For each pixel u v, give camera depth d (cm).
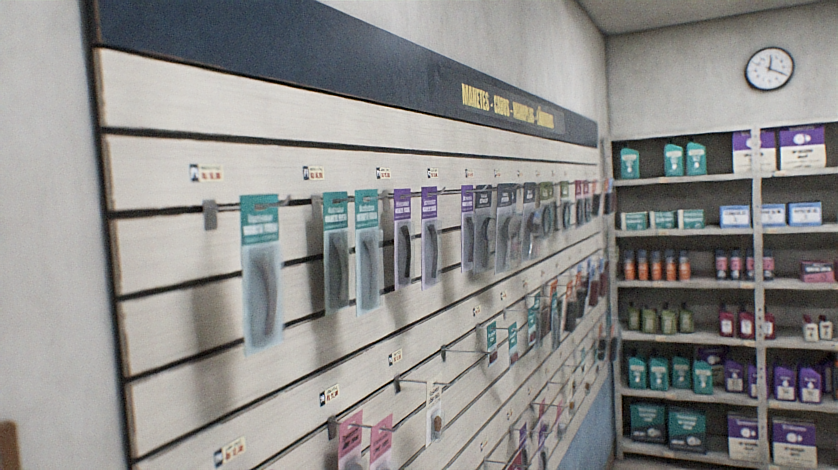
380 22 133.4
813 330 341.6
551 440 248.9
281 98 99.3
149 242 75.5
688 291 398.9
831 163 358.3
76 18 69.6
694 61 386.9
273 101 97.5
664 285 371.9
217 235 85.8
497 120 196.6
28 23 64.7
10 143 62.8
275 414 96.0
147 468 74.4
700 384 370.6
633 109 405.5
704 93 385.9
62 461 66.8
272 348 95.7
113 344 72.8
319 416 106.4
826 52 355.8
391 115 132.9
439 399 130.7
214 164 85.7
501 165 200.1
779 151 369.5
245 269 78.4
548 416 245.6
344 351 114.0
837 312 363.4
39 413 64.7
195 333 81.8
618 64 407.3
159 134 78.6
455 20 172.4
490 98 190.9
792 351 375.5
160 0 77.6
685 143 392.1
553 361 255.2
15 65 63.4
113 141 71.4
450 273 159.8
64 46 68.3
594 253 345.6
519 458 179.4
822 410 340.7
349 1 122.2
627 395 422.0
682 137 392.4
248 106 92.2
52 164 66.7
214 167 85.5
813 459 347.1
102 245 71.8
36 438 64.4
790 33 362.9
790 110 366.2
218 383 85.3
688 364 380.2
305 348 103.3
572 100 311.7
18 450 61.0
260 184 94.2
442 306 154.7
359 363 118.6
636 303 414.1
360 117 121.3
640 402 399.3
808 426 346.8
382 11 134.4
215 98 86.2
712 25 380.7
